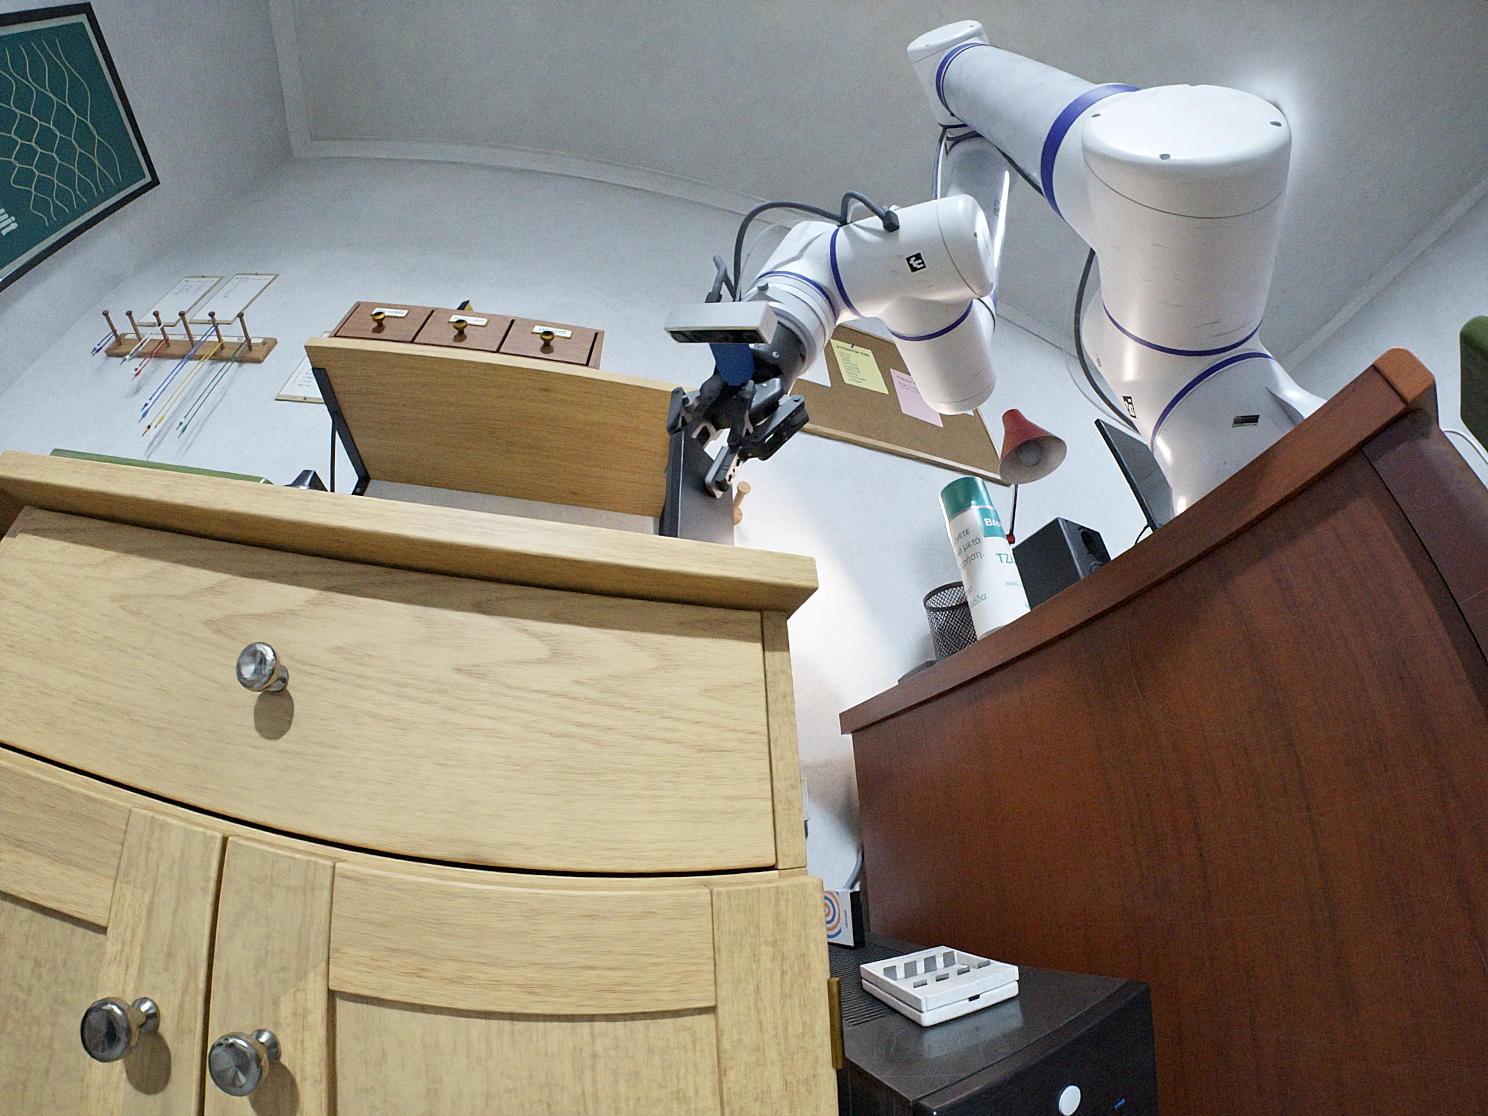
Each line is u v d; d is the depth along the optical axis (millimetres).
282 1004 103
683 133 1506
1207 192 187
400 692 210
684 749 250
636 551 266
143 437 542
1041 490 1420
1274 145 148
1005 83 375
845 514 1046
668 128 1482
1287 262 1666
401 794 186
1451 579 111
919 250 366
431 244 1089
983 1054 180
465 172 1373
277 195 1012
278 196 1010
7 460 117
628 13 1082
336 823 166
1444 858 89
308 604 209
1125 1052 168
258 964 107
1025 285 2110
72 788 95
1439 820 97
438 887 161
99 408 509
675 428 408
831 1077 162
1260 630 224
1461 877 79
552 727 232
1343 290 1694
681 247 1455
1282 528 215
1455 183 883
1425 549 127
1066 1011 201
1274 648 213
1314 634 188
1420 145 841
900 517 1104
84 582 144
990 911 392
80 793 97
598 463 742
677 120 1458
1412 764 118
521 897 172
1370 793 135
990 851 417
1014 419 736
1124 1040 172
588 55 1193
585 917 177
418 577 243
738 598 300
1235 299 241
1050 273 2033
